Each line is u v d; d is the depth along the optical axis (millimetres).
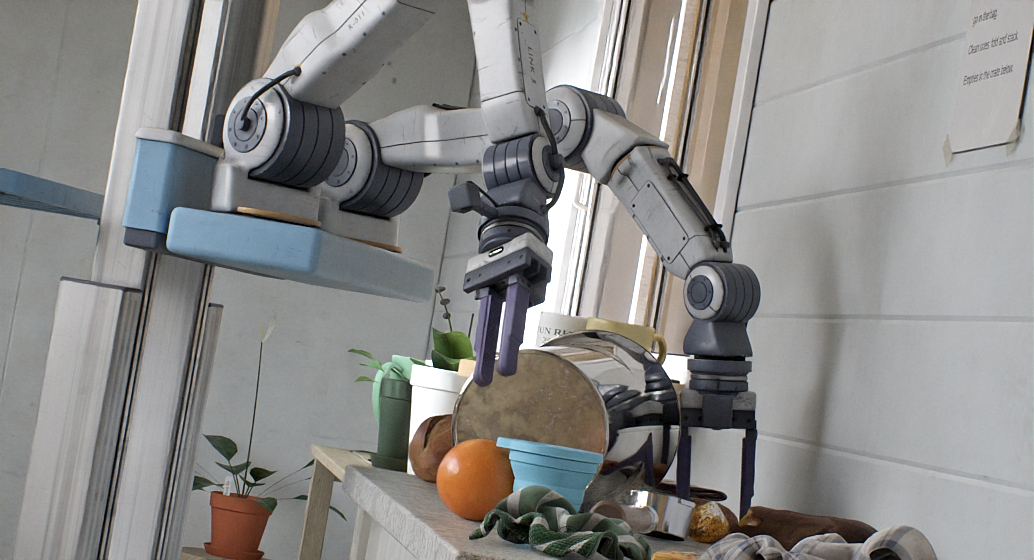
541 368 2757
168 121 3072
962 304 2543
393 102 7187
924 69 2814
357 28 2874
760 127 3557
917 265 2714
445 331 6839
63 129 7072
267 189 2958
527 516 2208
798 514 2473
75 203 3173
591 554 2178
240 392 7125
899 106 2886
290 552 7137
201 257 2907
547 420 2755
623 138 3038
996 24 2573
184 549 6707
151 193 2927
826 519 2457
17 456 7047
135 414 3266
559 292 4974
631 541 2233
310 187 2993
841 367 2938
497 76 2726
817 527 2447
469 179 6896
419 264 3309
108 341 3008
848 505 2815
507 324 2584
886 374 2758
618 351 2923
